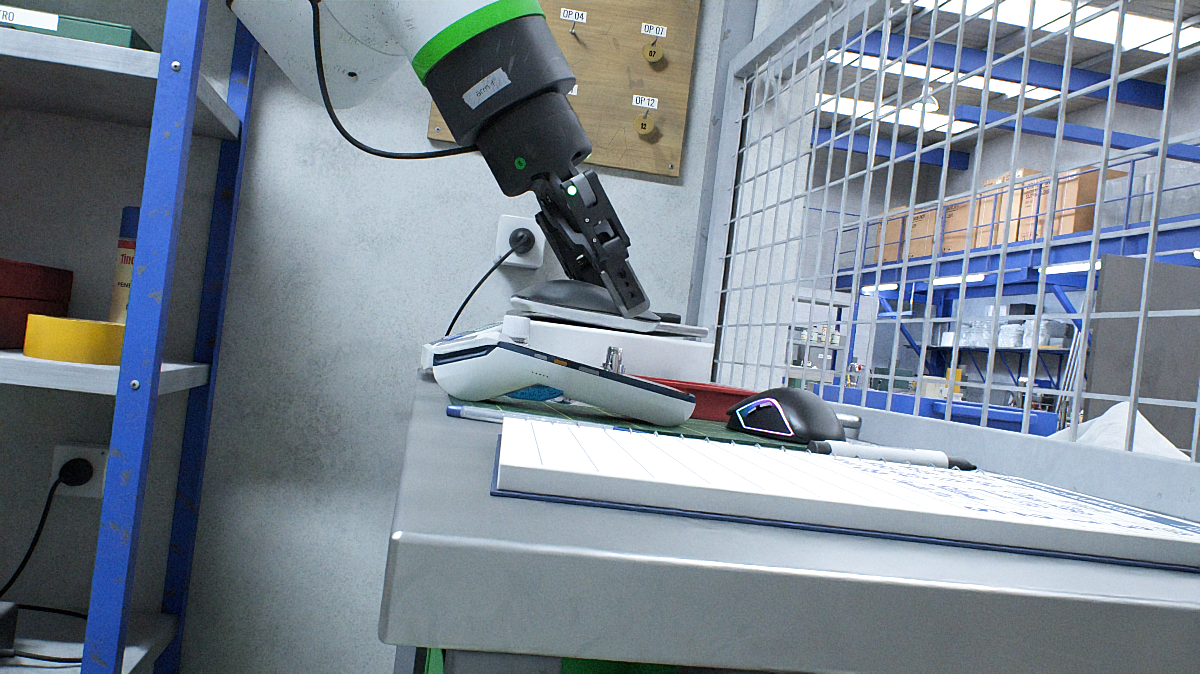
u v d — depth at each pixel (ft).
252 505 4.873
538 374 2.519
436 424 1.892
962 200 59.308
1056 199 49.829
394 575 0.835
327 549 4.936
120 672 3.724
